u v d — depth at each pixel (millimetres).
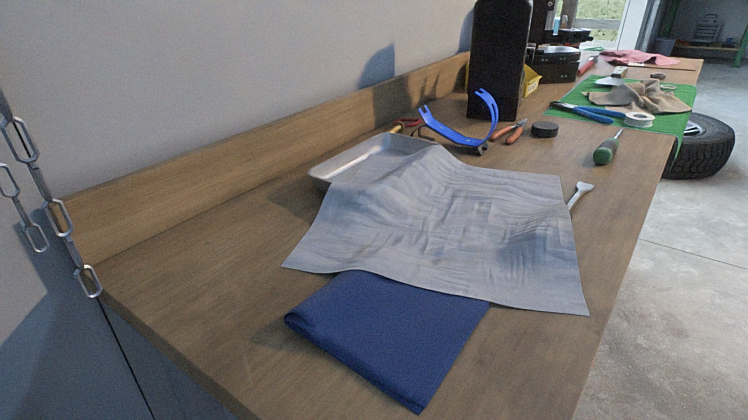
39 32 484
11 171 454
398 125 970
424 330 448
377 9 945
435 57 1209
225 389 401
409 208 672
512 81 957
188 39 622
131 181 582
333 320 458
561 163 817
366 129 985
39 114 505
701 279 1858
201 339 456
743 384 1407
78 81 527
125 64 564
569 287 506
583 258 560
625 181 745
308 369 418
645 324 1641
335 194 663
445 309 474
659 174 765
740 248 2043
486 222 636
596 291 504
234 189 726
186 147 668
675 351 1527
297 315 459
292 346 444
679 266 1938
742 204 2394
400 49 1059
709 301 1741
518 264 541
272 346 444
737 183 2610
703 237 2129
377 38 974
